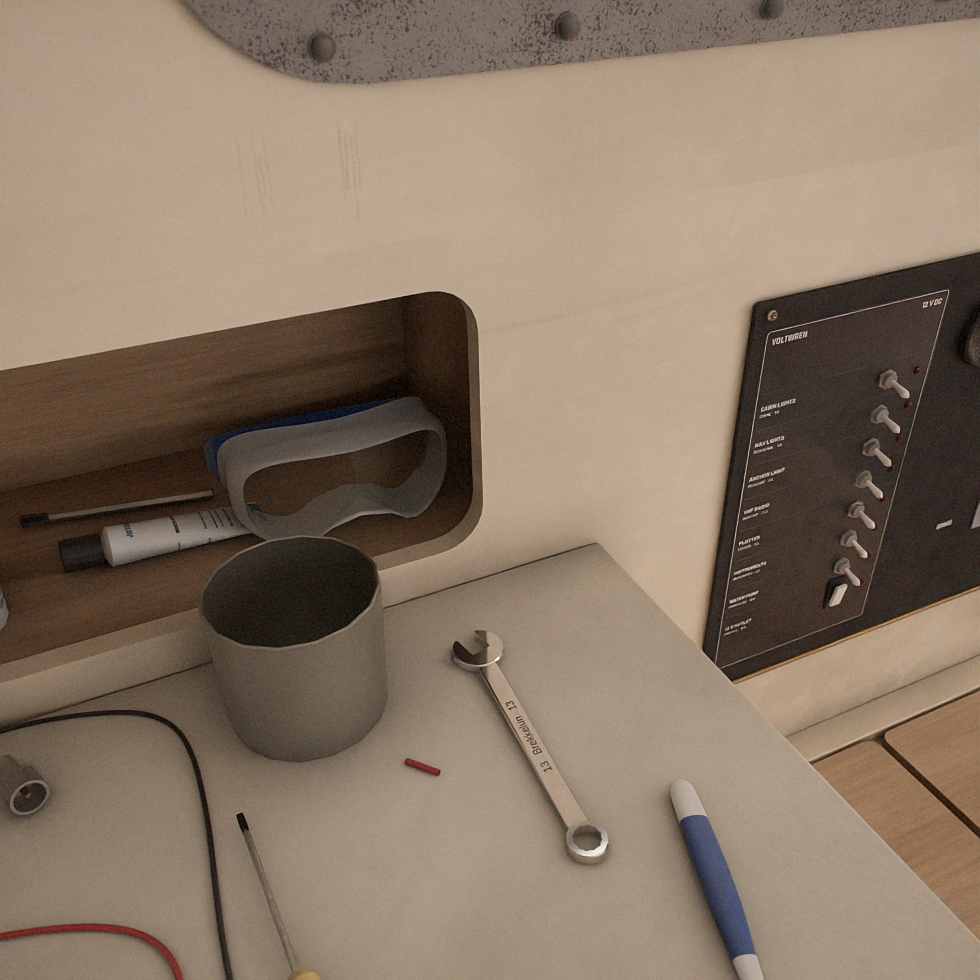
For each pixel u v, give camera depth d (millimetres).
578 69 473
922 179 625
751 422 665
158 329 455
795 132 557
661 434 639
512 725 515
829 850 453
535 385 571
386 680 532
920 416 747
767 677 854
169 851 458
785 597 793
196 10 381
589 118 492
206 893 439
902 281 659
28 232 407
